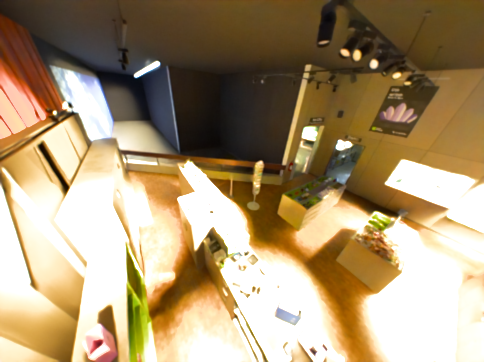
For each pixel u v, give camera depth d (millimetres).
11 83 2426
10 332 1105
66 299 1843
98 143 4240
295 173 8053
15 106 2345
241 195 5960
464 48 2569
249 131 7844
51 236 1849
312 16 1955
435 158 4537
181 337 2431
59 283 1806
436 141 4448
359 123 5844
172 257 3574
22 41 3088
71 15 2496
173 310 2720
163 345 2341
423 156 4724
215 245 2828
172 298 2875
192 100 8534
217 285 2931
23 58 2953
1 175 1414
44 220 1746
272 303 2140
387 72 1774
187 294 2948
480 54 2776
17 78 2613
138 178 6531
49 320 1446
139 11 2183
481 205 4079
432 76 4241
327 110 6362
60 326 1550
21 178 1595
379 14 1798
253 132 7602
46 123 2799
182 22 2429
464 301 3016
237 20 2220
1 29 2558
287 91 5506
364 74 5394
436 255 4136
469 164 4090
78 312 1986
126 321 1493
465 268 3853
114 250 2075
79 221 1984
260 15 2031
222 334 2493
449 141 4264
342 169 8981
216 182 6689
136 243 3146
